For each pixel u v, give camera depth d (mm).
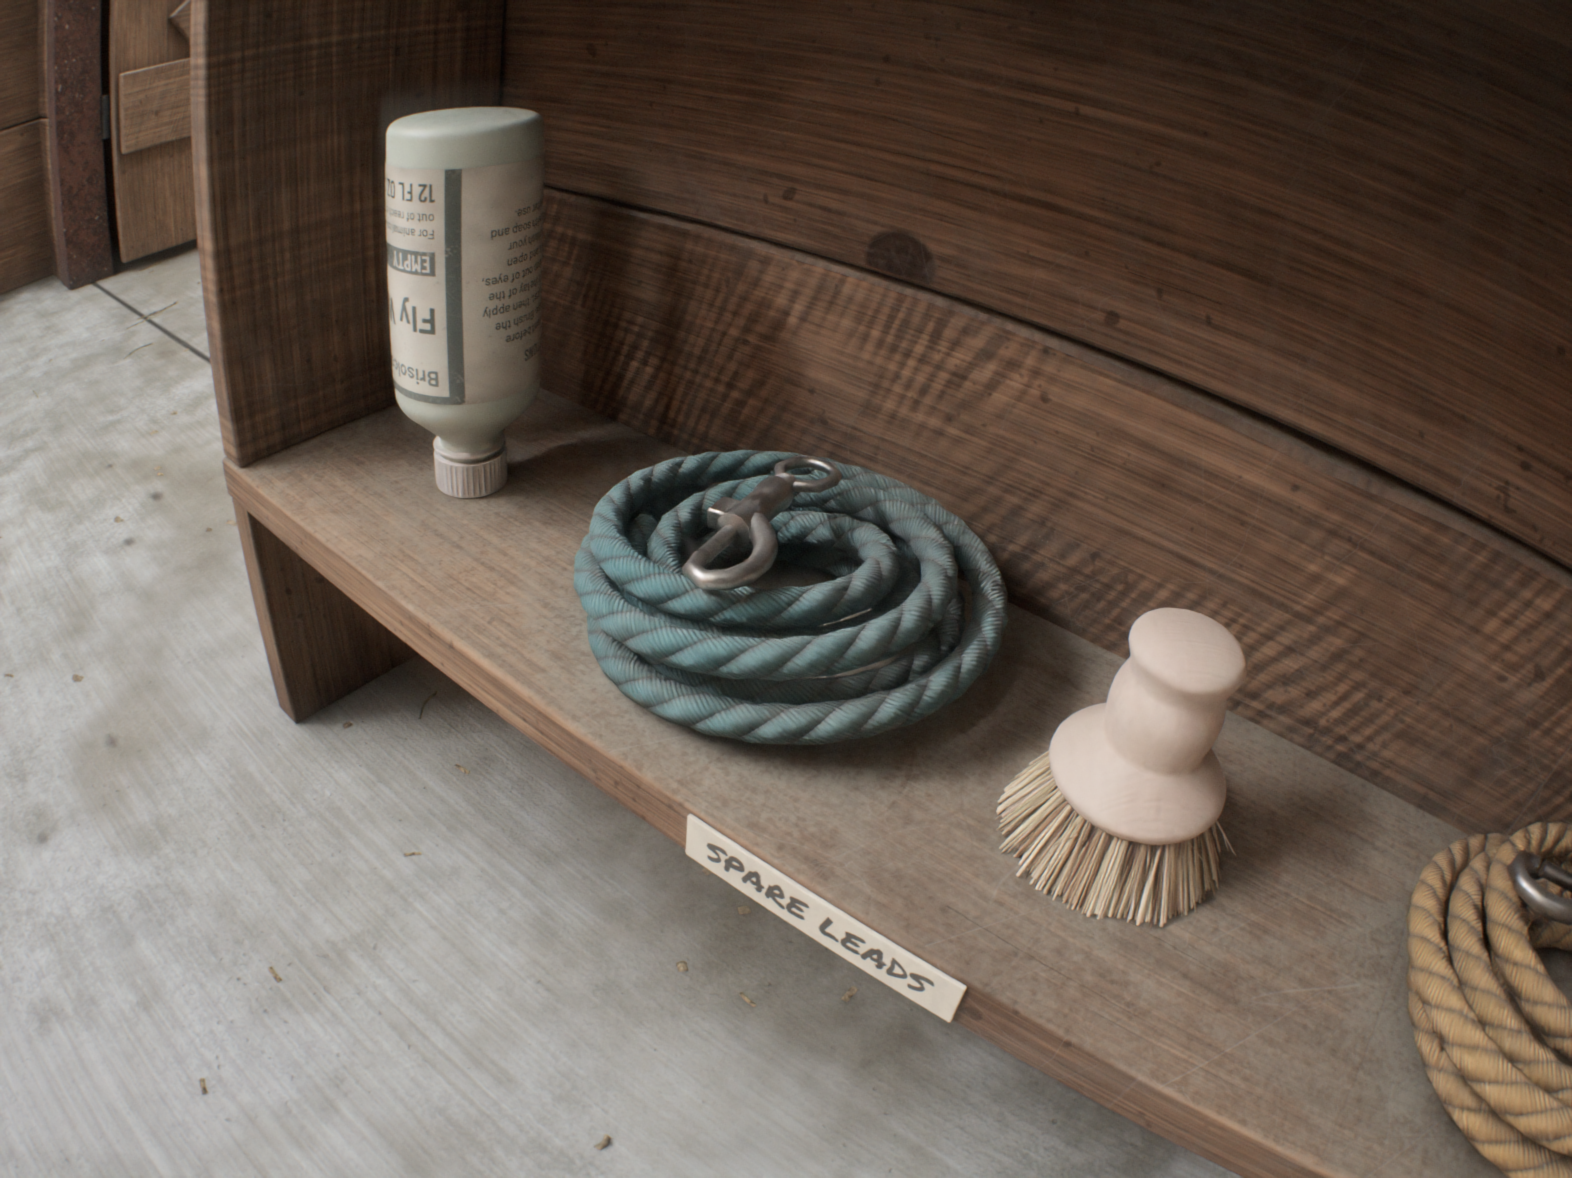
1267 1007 250
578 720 331
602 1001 424
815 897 282
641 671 329
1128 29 284
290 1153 330
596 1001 424
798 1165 364
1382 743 328
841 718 307
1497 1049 186
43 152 1141
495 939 445
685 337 470
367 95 411
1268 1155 213
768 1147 370
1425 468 282
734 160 409
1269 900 285
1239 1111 221
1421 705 312
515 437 495
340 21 377
